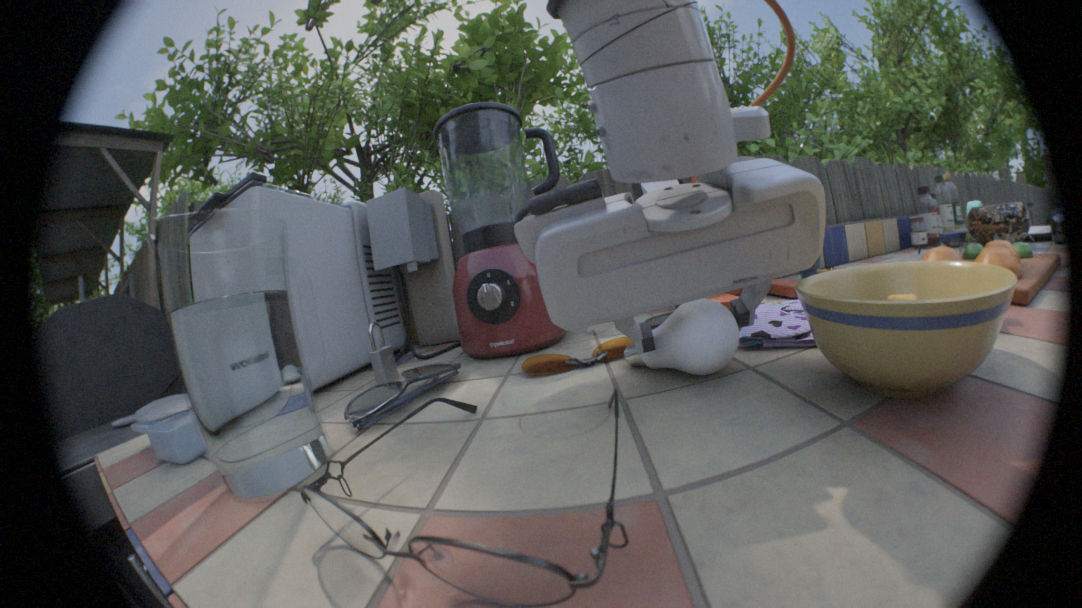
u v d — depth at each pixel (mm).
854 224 534
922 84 1773
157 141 631
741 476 96
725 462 109
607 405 200
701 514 84
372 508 111
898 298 101
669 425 155
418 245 482
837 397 117
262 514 90
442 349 493
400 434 198
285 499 107
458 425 206
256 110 2676
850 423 94
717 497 90
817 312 120
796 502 70
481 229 402
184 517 61
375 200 456
